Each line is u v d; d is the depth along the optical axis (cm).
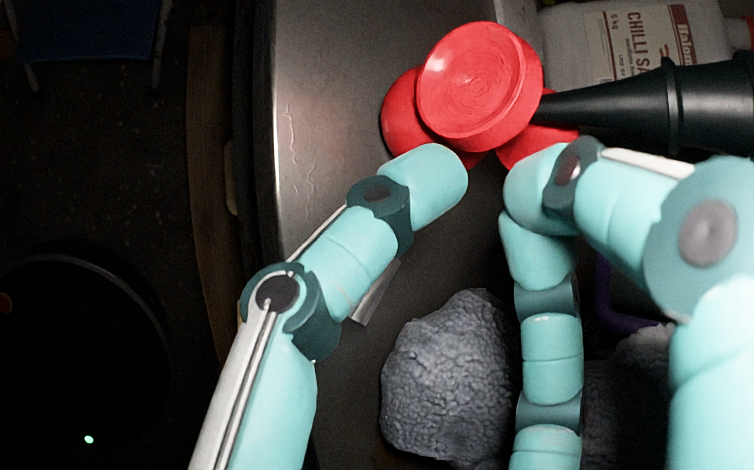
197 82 58.6
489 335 16.2
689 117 5.8
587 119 9.2
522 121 8.9
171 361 58.2
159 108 70.5
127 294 51.5
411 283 19.8
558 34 27.8
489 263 26.2
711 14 13.0
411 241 8.6
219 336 68.7
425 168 8.2
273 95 12.8
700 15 14.1
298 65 13.3
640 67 21.7
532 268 7.4
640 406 10.5
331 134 14.9
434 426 14.7
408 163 8.3
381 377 17.6
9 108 40.3
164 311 77.3
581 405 6.0
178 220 78.5
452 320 17.2
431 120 11.0
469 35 9.9
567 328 6.8
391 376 16.7
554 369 6.6
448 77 11.1
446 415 14.8
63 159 54.5
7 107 39.7
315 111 14.2
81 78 53.7
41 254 38.6
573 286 7.1
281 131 13.3
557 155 5.8
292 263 6.6
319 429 16.4
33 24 28.4
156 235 74.7
